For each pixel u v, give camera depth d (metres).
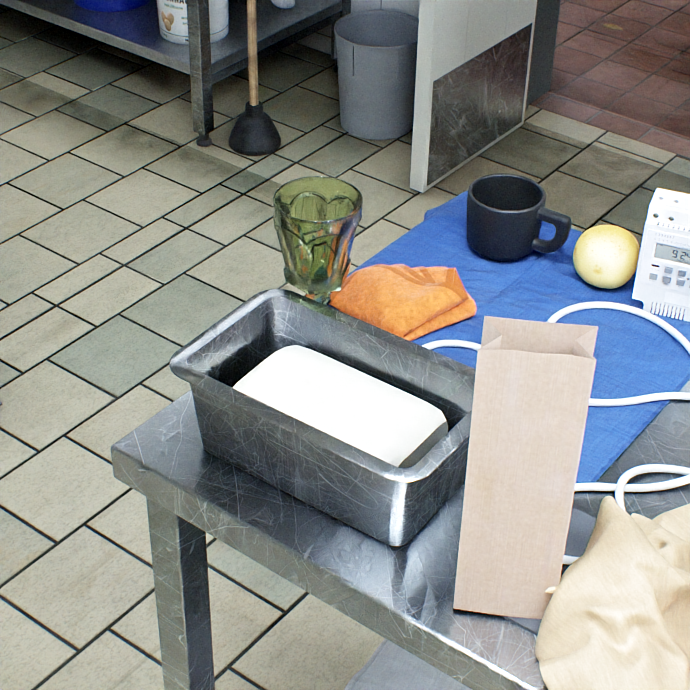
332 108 3.667
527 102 3.669
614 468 1.209
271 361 1.209
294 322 1.246
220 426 1.175
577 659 0.966
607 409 1.275
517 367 0.924
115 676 2.087
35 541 2.319
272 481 1.174
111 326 2.833
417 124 3.199
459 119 3.297
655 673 0.957
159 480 1.194
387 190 3.313
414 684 1.801
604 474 1.202
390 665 1.825
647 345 1.358
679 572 1.026
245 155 3.444
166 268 3.015
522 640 1.045
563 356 0.915
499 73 3.374
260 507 1.160
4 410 2.603
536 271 1.461
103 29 3.523
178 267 3.019
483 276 1.455
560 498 0.986
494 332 0.941
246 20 3.587
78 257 3.045
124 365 2.725
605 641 0.979
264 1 3.694
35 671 2.092
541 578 1.033
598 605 0.991
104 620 2.178
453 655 1.046
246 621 2.182
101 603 2.208
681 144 3.540
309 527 1.141
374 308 1.360
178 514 1.202
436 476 1.111
